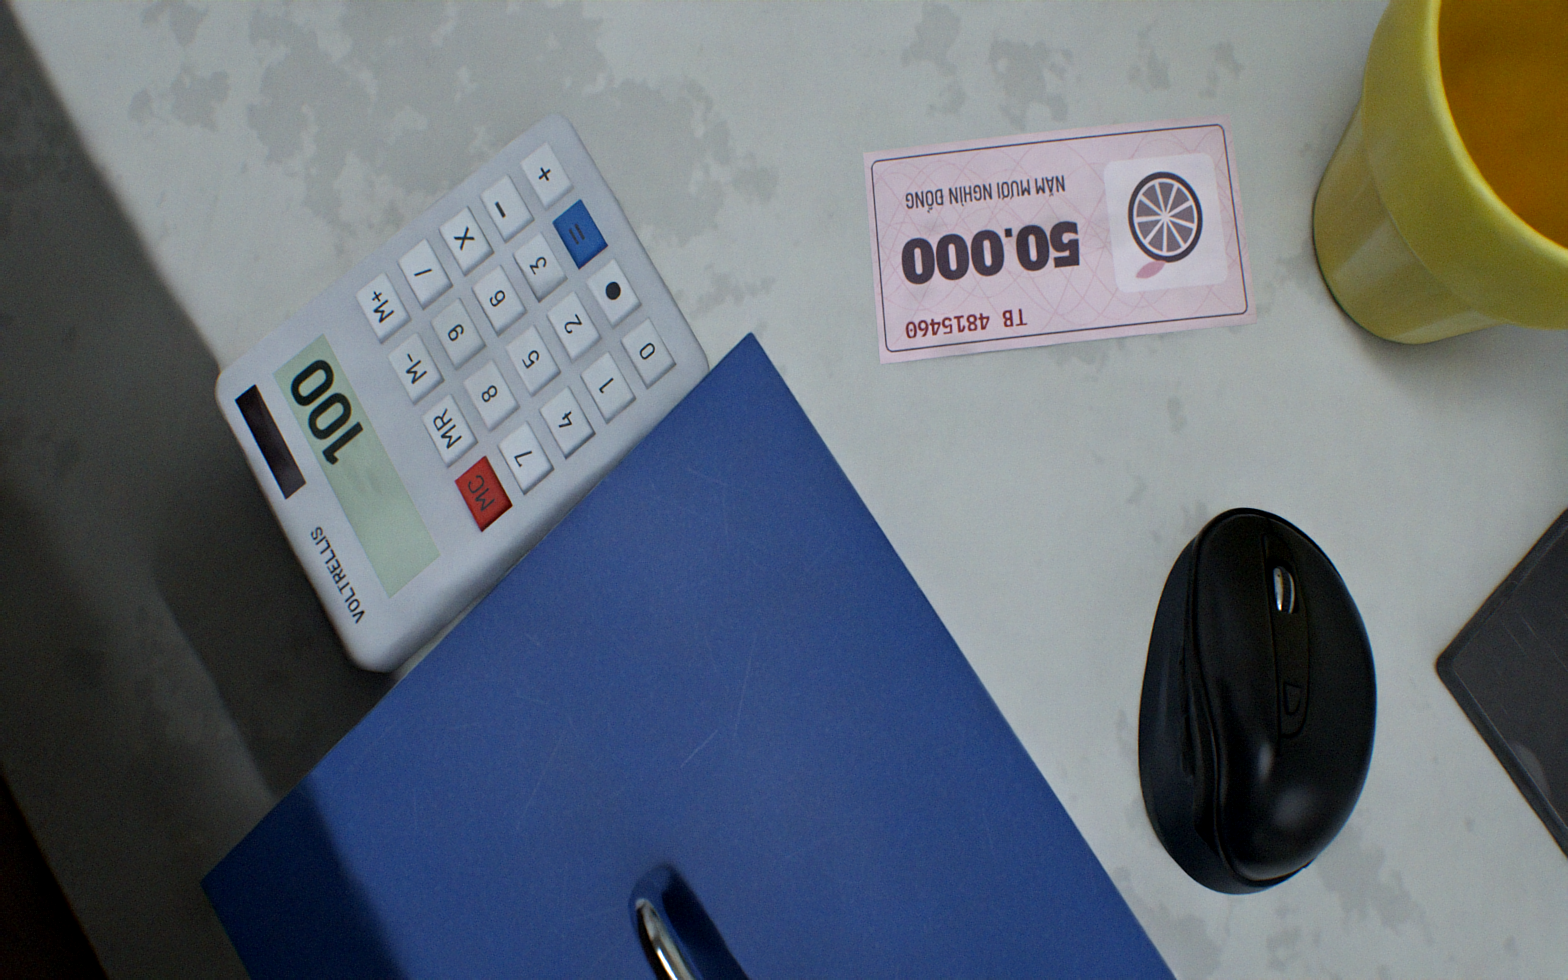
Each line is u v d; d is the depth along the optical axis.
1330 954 0.321
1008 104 0.361
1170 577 0.334
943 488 0.342
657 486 0.254
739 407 0.257
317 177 0.359
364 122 0.361
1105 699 0.332
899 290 0.351
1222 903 0.323
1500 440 0.344
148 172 0.359
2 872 0.310
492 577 0.332
